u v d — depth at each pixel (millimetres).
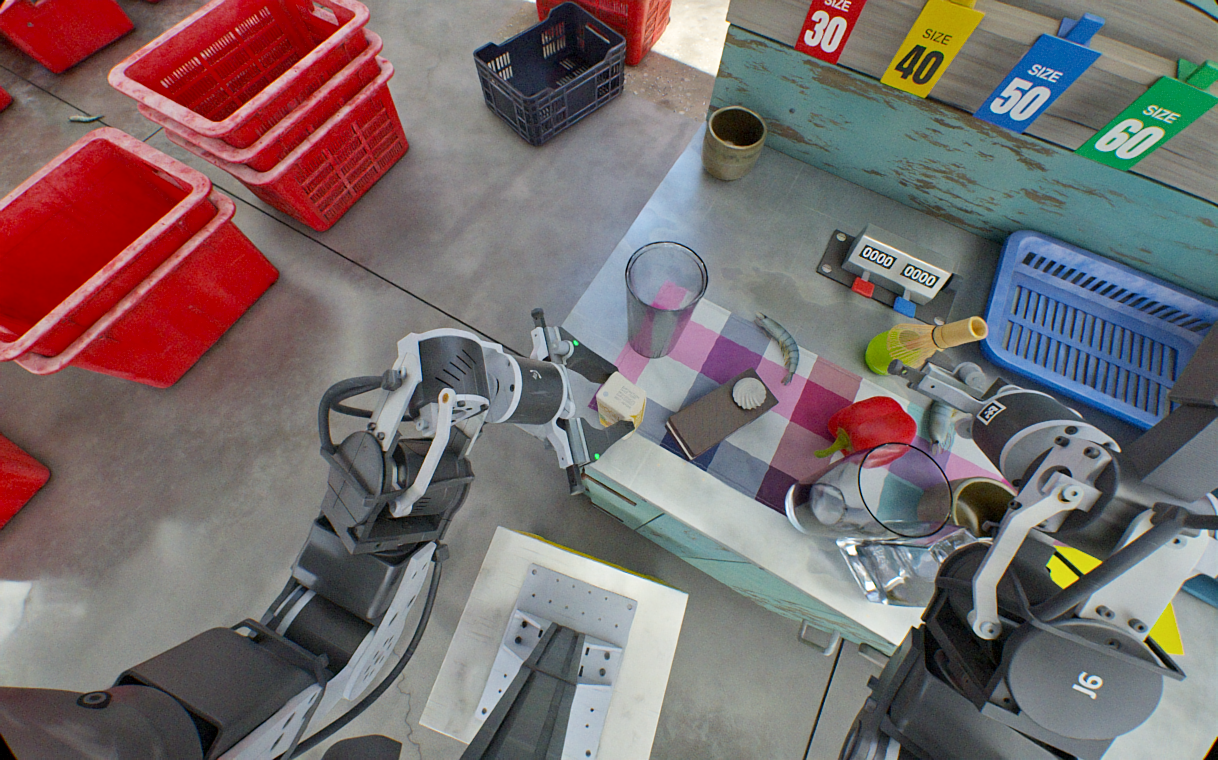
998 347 544
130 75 1253
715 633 1190
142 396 1398
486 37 2047
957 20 438
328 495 317
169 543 1246
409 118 1853
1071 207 578
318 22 1469
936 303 619
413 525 343
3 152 1748
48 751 150
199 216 1235
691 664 1163
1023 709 227
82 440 1345
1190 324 594
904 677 281
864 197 690
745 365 583
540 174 1754
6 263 1212
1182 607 489
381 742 210
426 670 1147
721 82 677
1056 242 604
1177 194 515
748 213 674
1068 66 425
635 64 1974
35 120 1810
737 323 605
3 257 1202
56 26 1807
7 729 149
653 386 570
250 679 232
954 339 475
